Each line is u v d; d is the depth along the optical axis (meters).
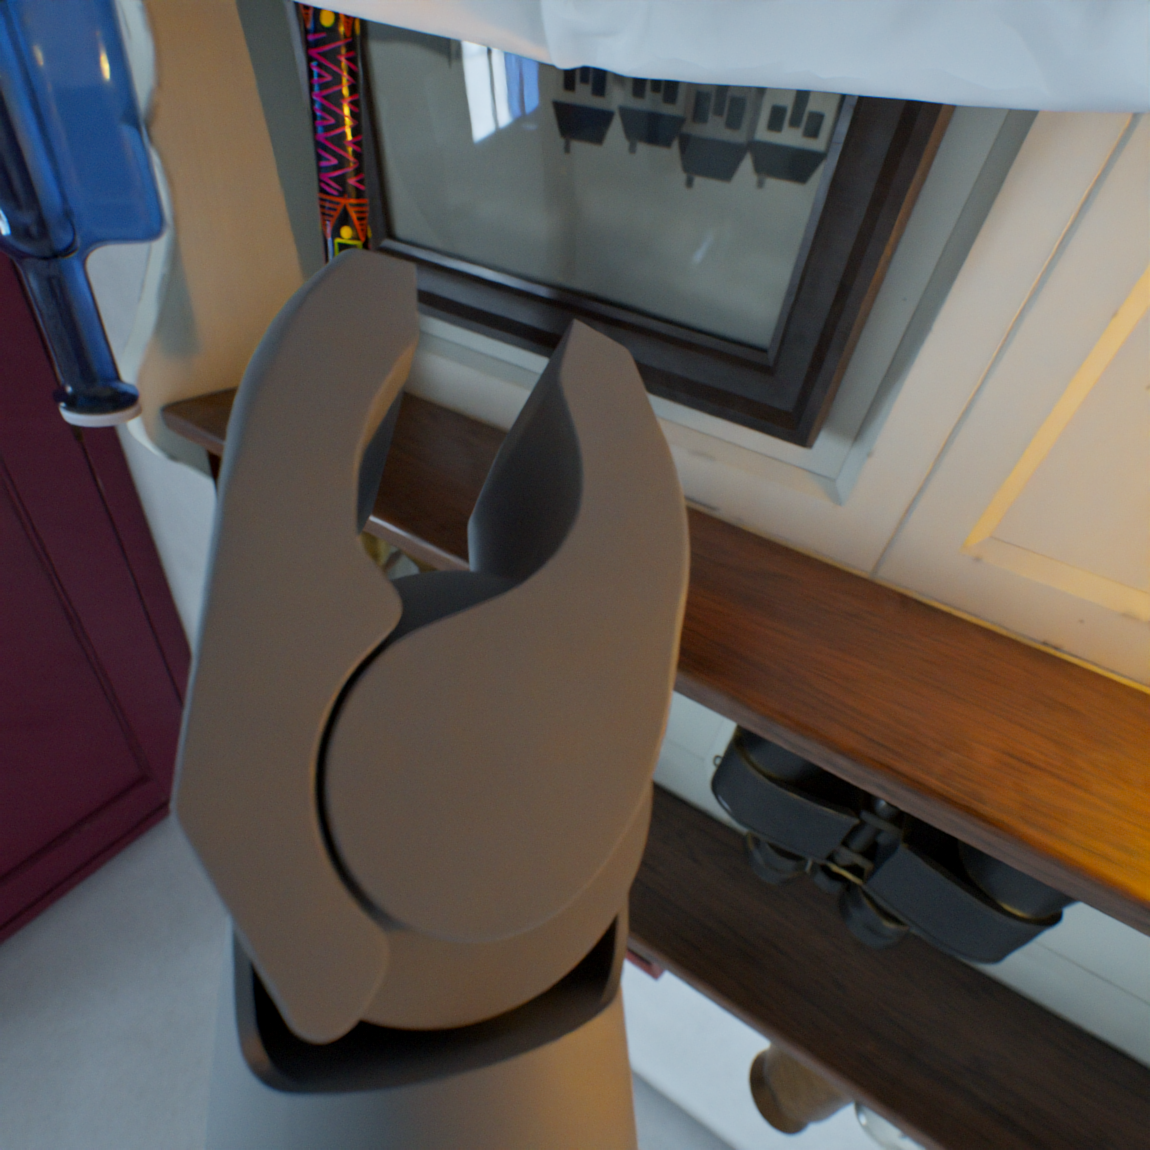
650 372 0.341
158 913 1.070
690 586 0.319
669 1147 0.928
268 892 0.065
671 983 0.793
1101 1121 0.393
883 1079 0.392
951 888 0.300
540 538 0.119
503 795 0.079
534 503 0.128
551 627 0.091
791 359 0.301
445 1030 0.087
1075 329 0.259
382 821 0.072
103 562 0.890
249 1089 0.075
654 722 0.092
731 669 0.273
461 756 0.078
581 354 0.126
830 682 0.276
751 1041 0.761
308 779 0.070
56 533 0.818
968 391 0.289
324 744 0.083
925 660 0.300
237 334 0.414
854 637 0.306
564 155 0.308
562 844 0.080
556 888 0.077
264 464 0.081
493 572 0.152
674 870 0.483
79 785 1.018
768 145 0.261
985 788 0.241
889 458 0.320
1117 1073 0.416
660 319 0.331
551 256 0.346
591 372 0.124
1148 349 0.256
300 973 0.063
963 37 0.106
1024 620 0.325
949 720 0.269
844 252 0.261
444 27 0.196
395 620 0.081
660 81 0.268
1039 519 0.306
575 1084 0.080
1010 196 0.250
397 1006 0.076
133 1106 0.872
